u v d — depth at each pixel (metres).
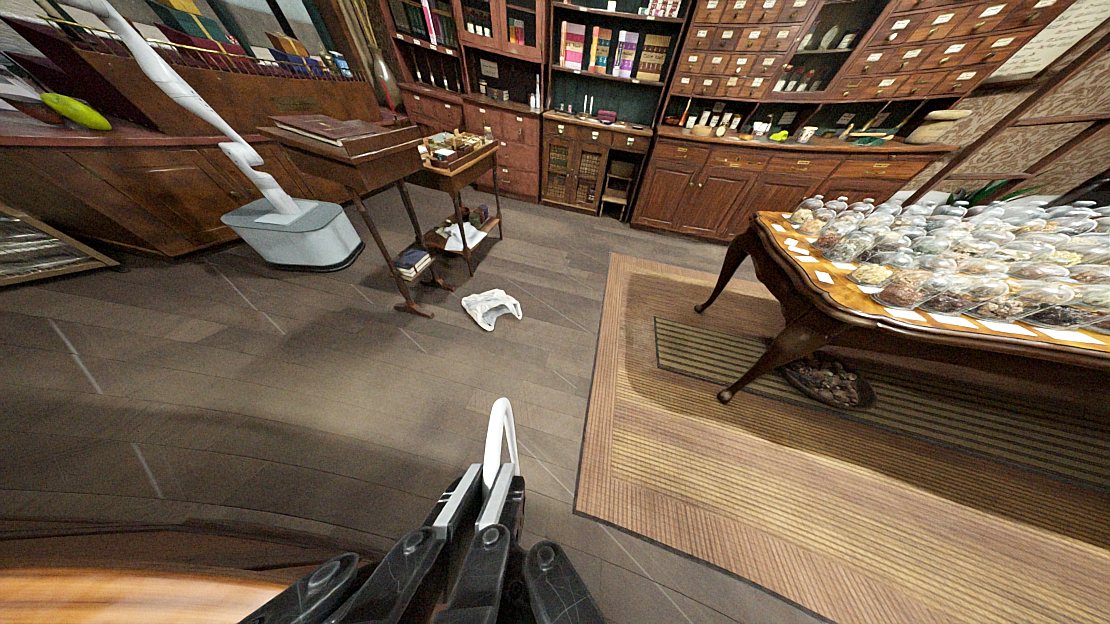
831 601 1.016
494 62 2.664
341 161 1.026
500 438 0.121
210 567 0.290
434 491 1.060
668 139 2.333
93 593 0.265
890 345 1.018
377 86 3.043
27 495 1.049
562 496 1.093
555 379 1.480
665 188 2.599
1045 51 2.229
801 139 2.250
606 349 1.673
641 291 2.157
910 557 1.150
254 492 1.037
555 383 1.462
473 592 0.062
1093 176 2.599
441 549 0.080
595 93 2.631
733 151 2.302
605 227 2.938
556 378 1.485
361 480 1.070
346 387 1.320
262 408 1.230
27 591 0.268
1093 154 2.523
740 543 1.070
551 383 1.459
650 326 1.872
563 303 1.949
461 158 1.542
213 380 1.304
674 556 1.015
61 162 1.479
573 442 1.249
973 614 1.083
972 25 2.023
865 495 1.271
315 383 1.322
